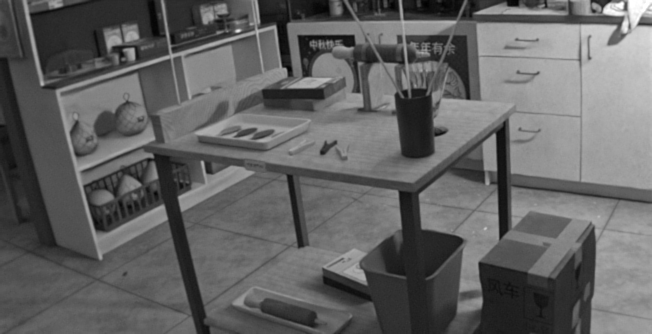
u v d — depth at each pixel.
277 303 1.752
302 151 1.432
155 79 3.219
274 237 2.847
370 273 1.562
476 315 1.703
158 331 2.189
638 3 2.521
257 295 1.894
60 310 2.356
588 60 2.701
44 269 2.699
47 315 2.324
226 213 3.146
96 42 3.023
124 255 2.784
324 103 1.775
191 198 3.261
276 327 1.731
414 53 1.591
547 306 1.383
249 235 2.887
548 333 1.405
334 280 1.895
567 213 2.803
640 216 2.697
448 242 1.703
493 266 1.434
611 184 2.835
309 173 1.330
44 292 2.499
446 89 3.261
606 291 2.184
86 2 2.943
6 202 3.556
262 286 1.949
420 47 3.255
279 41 3.823
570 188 3.010
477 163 3.381
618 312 2.056
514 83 2.919
